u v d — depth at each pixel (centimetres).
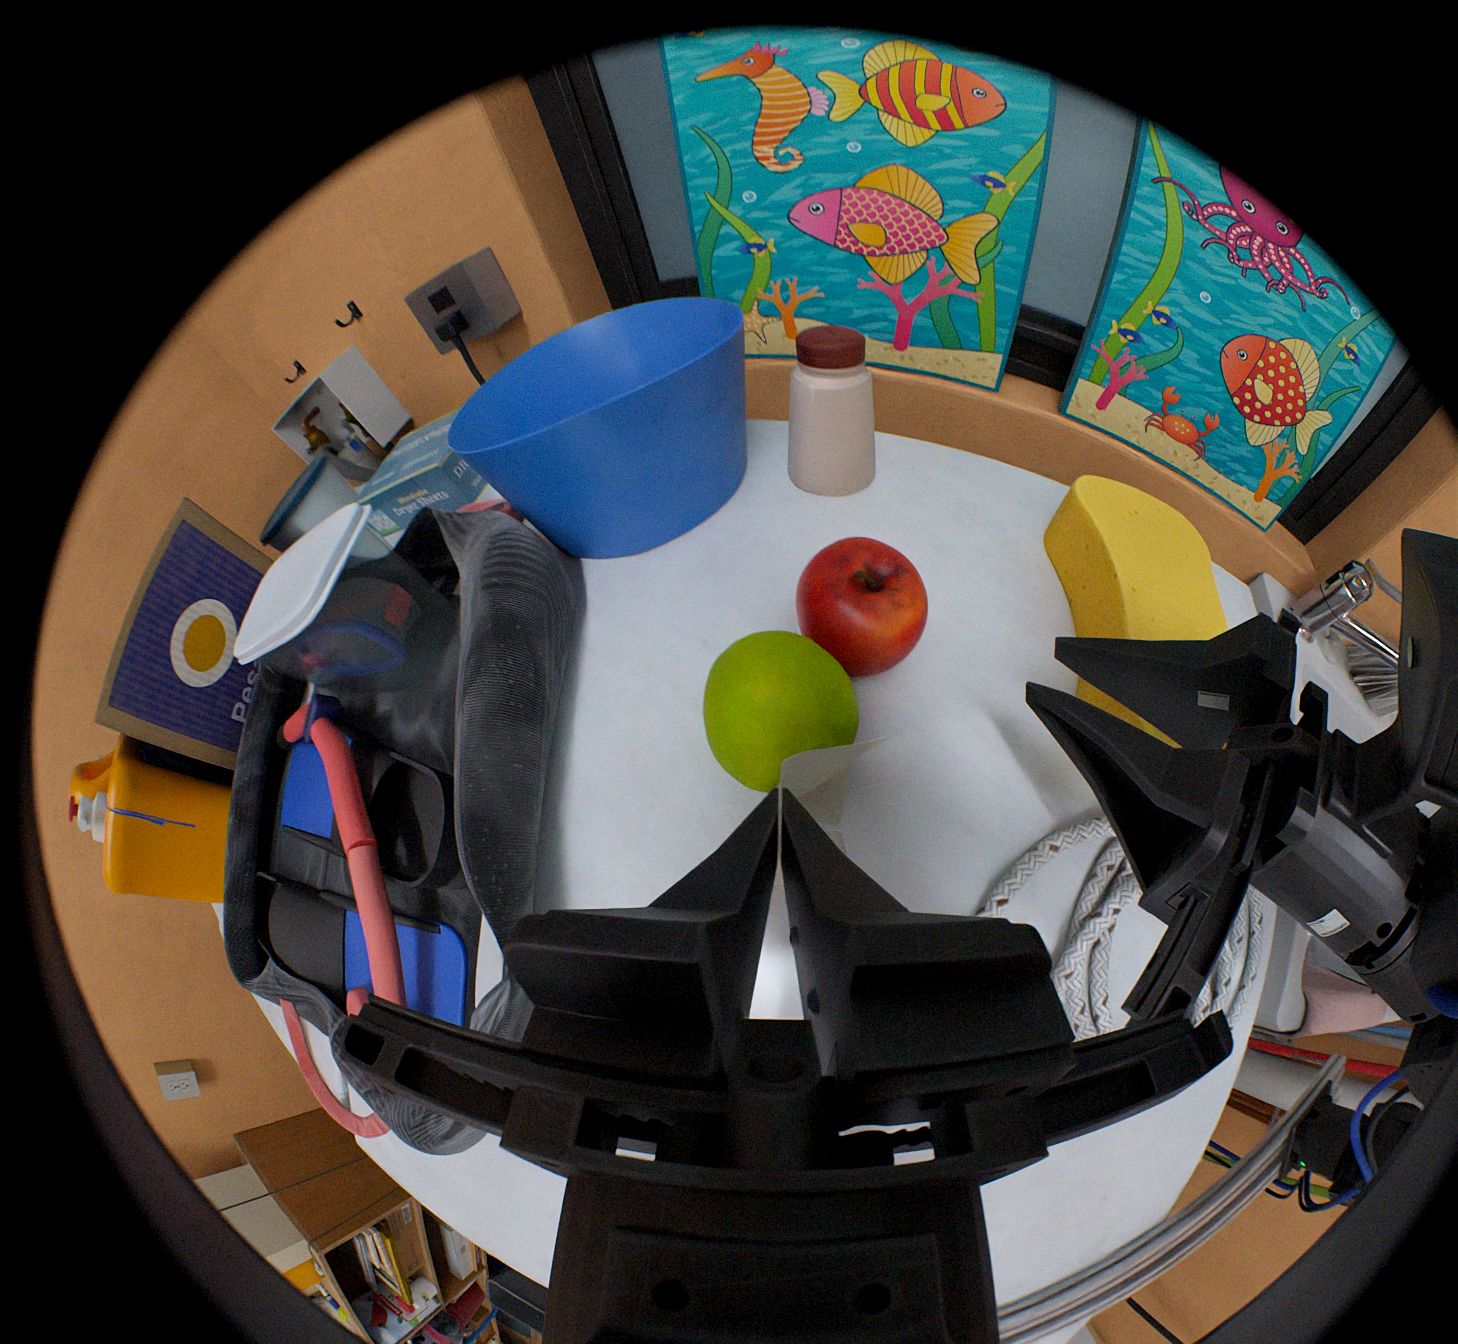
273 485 28.7
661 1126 6.2
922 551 23.5
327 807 23.8
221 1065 26.7
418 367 25.9
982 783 20.8
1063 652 13.8
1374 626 17.3
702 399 16.1
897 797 21.0
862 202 12.1
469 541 20.3
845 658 18.6
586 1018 5.6
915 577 17.7
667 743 22.5
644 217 16.0
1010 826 20.2
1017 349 25.9
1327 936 5.5
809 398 18.0
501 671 17.6
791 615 23.3
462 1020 20.1
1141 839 11.7
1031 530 23.4
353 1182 41.8
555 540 23.5
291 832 23.7
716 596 23.9
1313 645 24.8
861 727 21.8
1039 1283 13.7
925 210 11.5
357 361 19.2
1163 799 8.8
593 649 24.0
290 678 26.0
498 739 17.2
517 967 5.1
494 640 17.5
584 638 24.2
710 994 5.5
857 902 7.6
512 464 15.1
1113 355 18.2
